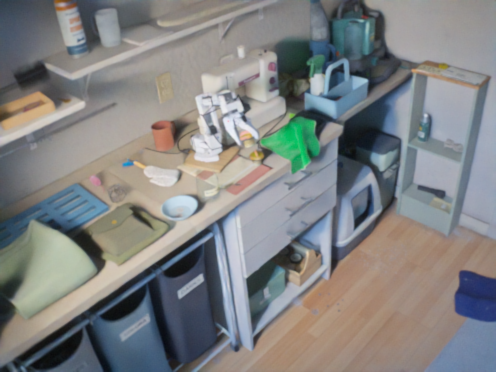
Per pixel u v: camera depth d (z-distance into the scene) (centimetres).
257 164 177.1
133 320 166.3
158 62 186.5
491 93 227.8
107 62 146.0
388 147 267.3
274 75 197.4
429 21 233.1
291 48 241.4
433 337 216.7
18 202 163.0
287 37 236.1
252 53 195.3
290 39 238.3
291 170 180.4
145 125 193.4
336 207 241.7
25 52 147.6
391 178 283.3
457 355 207.0
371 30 236.0
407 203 281.8
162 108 196.5
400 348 213.9
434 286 241.4
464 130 248.1
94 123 175.9
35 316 127.1
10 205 161.6
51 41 152.4
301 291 235.0
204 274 187.6
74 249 134.4
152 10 175.6
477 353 206.6
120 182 176.4
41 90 146.0
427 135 257.6
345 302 238.8
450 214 261.0
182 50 192.8
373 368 207.0
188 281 180.6
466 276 240.9
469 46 224.6
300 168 184.4
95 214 159.6
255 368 212.6
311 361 213.0
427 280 245.2
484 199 258.5
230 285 201.9
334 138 195.3
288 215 195.2
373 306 235.0
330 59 245.6
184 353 200.7
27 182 164.7
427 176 279.4
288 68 245.5
